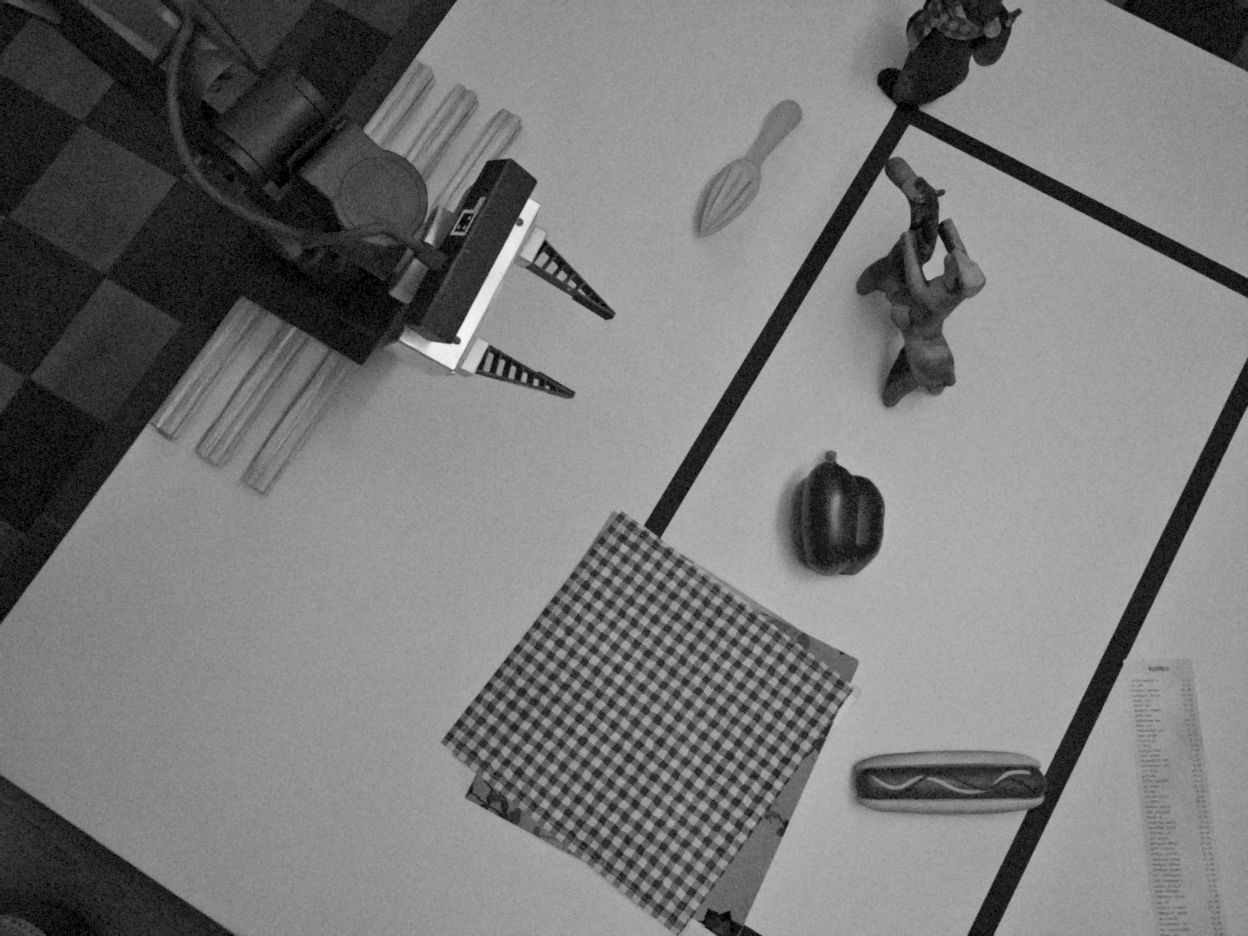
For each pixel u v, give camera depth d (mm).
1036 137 999
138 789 866
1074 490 922
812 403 940
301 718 878
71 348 1707
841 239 975
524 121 1003
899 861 853
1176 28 1838
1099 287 964
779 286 965
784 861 853
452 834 858
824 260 970
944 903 846
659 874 846
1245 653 890
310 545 911
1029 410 938
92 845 1098
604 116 1004
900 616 897
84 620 897
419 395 942
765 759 867
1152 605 899
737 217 980
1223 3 1849
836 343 952
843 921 843
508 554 909
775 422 936
